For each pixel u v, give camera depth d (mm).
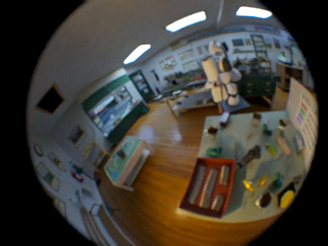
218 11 648
